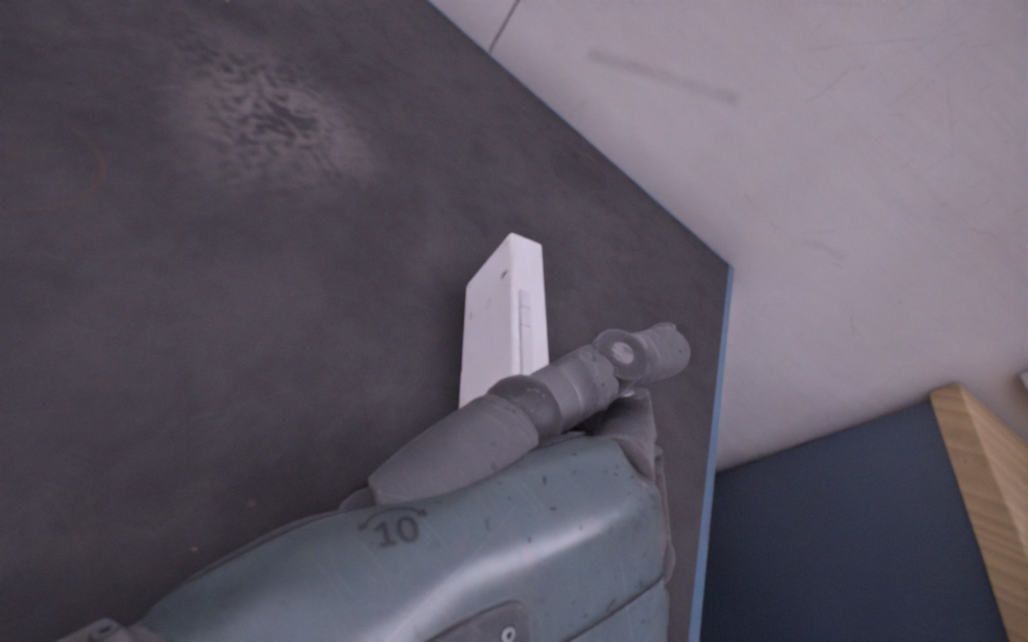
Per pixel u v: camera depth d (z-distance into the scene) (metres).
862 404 0.706
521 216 0.463
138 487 0.214
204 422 0.240
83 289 0.243
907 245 0.563
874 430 0.691
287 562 0.082
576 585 0.096
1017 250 0.524
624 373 0.138
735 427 0.825
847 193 0.556
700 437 0.428
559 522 0.098
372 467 0.270
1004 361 0.595
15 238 0.240
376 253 0.350
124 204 0.276
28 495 0.195
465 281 0.381
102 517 0.203
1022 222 0.508
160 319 0.254
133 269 0.260
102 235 0.261
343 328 0.305
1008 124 0.468
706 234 0.649
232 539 0.221
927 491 0.579
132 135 0.301
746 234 0.628
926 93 0.478
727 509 0.818
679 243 0.602
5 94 0.274
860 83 0.494
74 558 0.192
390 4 0.546
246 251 0.299
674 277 0.552
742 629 0.654
